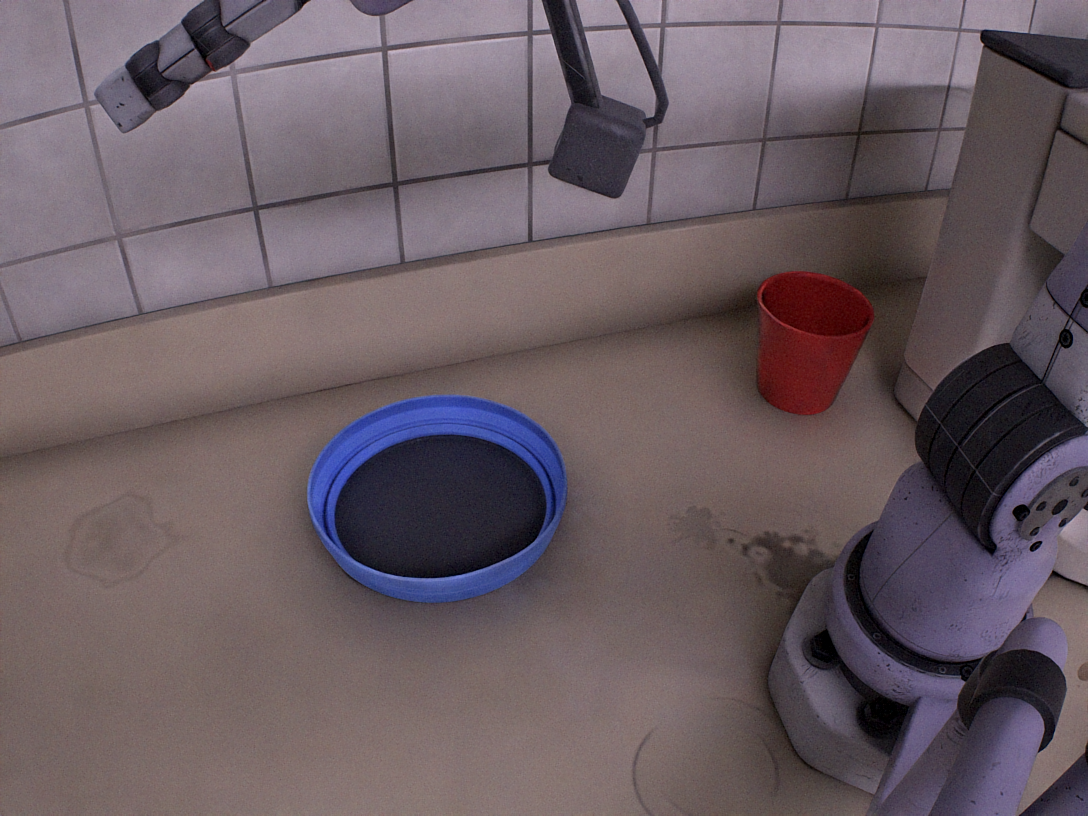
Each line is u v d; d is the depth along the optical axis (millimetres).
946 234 581
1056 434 296
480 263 674
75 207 544
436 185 637
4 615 503
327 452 599
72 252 564
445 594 524
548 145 646
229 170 572
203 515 588
